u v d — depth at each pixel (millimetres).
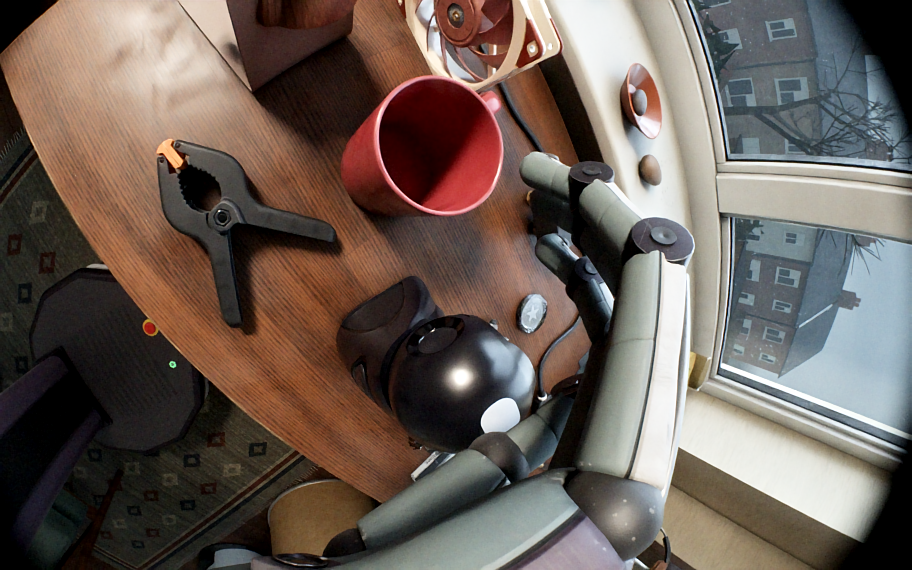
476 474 76
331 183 220
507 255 313
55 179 114
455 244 281
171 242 173
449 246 279
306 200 214
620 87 269
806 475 293
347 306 247
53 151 108
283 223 190
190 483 918
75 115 112
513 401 141
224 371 208
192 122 161
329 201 222
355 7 189
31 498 201
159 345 623
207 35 143
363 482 292
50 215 532
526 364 155
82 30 91
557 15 215
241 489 1033
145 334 600
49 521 328
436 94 164
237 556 996
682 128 343
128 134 139
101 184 137
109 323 542
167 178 141
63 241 576
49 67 86
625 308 51
